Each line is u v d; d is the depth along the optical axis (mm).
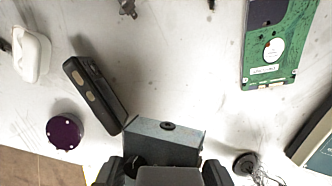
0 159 1137
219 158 301
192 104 252
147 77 232
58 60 219
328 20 200
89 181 437
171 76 232
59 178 1227
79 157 299
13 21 198
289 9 187
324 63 221
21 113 255
